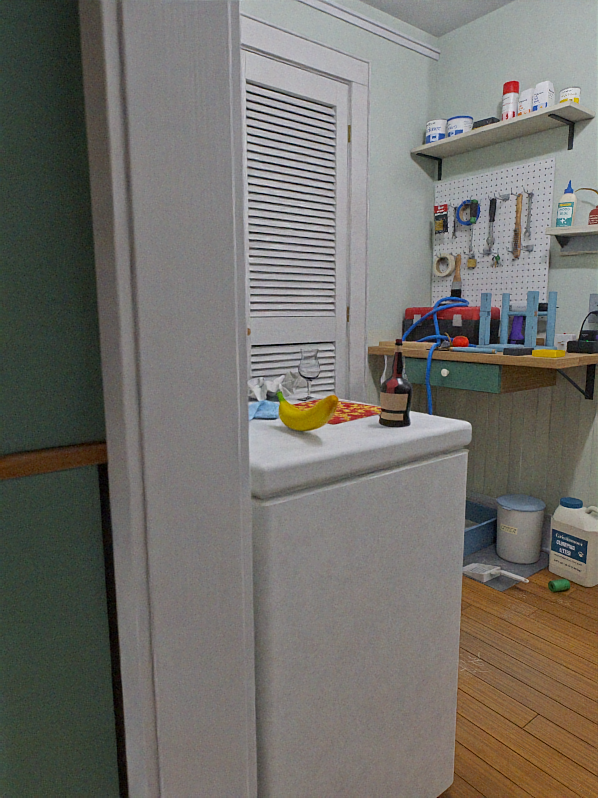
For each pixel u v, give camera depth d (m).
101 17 0.532
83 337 0.663
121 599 0.665
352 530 0.908
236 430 0.676
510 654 1.716
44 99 0.606
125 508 0.620
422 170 2.684
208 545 0.671
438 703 1.127
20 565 0.636
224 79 0.610
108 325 0.603
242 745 0.743
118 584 0.669
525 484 2.513
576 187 2.204
